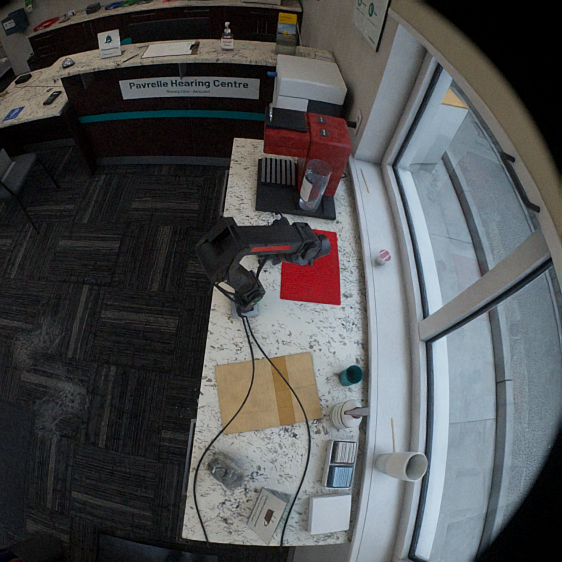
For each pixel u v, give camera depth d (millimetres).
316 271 1081
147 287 2030
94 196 2346
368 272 1032
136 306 1983
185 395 1772
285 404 917
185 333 1910
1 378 1808
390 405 861
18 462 1590
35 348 1888
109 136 2164
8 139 2339
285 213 1170
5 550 1055
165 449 1655
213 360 979
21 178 1901
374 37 796
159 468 1613
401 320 963
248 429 893
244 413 912
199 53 1398
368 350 973
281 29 1255
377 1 673
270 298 1051
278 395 928
